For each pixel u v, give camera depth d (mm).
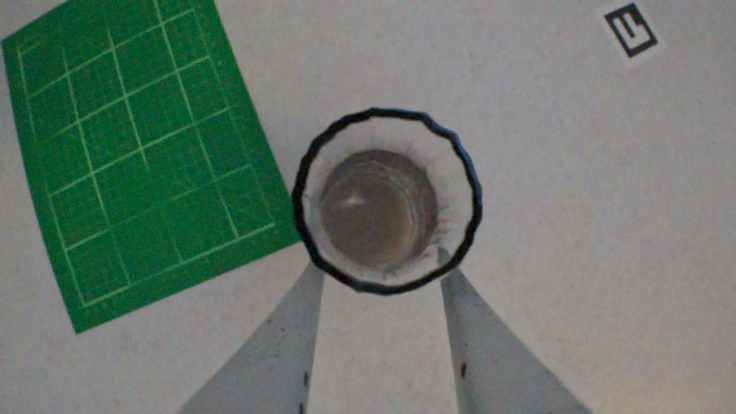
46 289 355
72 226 357
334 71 377
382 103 377
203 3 375
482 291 368
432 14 384
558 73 384
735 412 368
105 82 367
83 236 357
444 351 364
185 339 357
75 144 363
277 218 364
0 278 353
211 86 370
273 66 376
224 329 359
